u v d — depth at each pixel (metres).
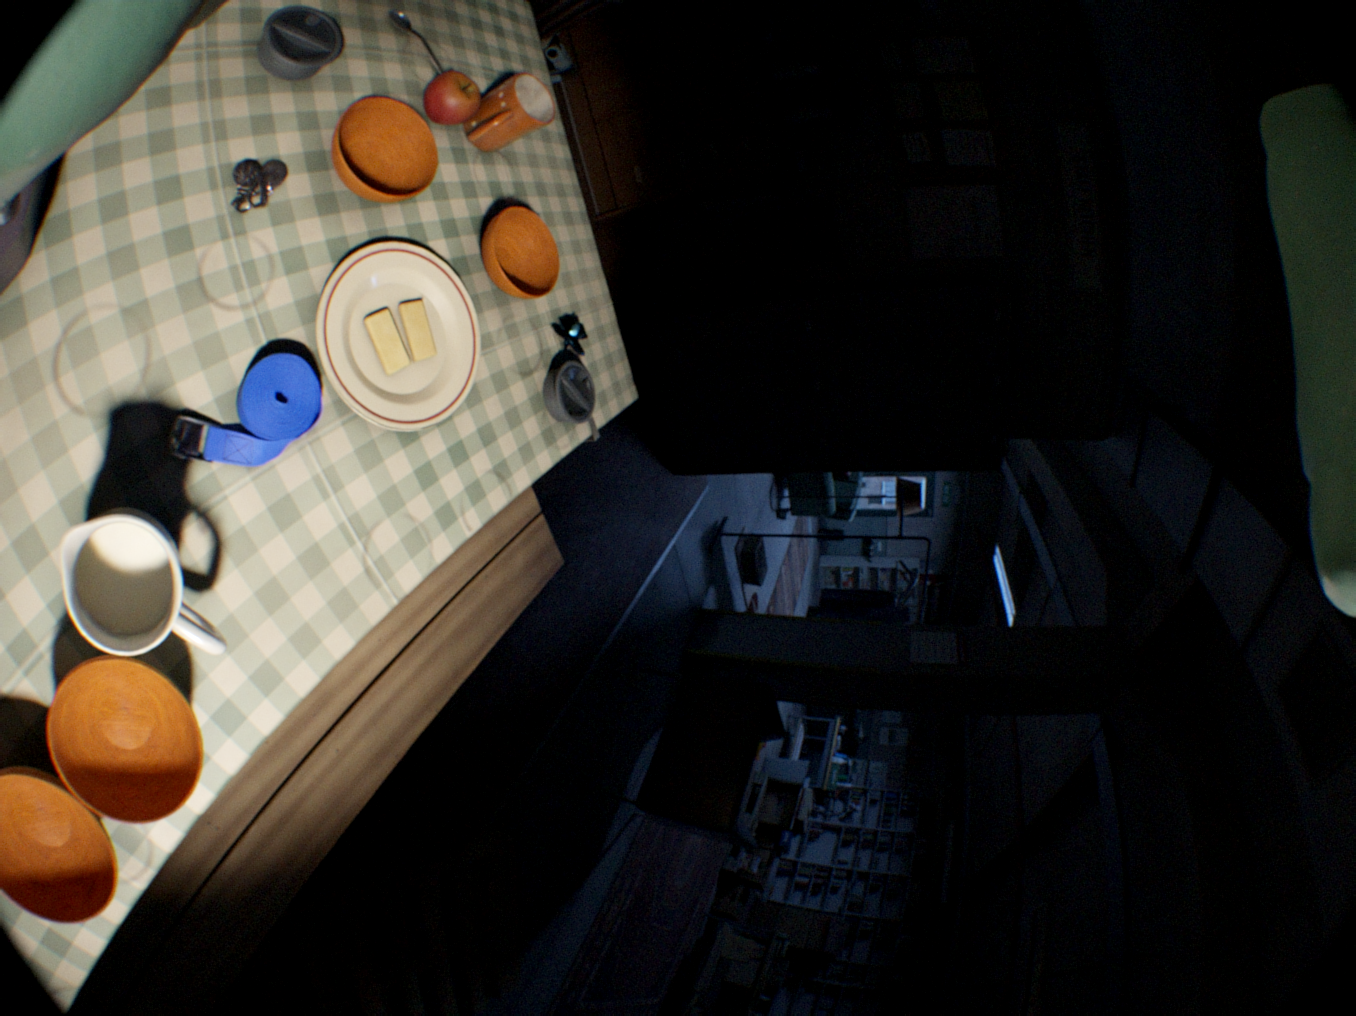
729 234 2.180
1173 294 1.502
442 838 1.123
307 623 0.306
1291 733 0.401
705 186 1.598
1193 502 1.149
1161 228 1.408
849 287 1.947
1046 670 1.887
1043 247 1.551
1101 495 2.919
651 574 2.422
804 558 6.757
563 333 0.603
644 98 1.430
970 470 1.948
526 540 0.972
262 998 0.400
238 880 0.320
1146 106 1.006
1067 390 1.864
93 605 0.119
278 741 0.450
